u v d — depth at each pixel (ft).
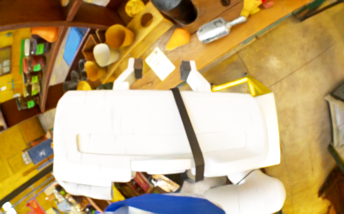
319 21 2.134
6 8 0.360
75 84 2.743
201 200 0.272
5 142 9.264
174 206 0.243
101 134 0.316
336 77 2.381
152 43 1.912
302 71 3.064
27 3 0.586
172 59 1.905
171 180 4.419
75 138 0.292
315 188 3.579
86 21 1.258
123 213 0.265
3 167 7.531
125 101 0.352
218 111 0.380
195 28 1.639
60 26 0.990
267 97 1.600
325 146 3.121
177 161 0.268
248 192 0.893
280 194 0.728
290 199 4.344
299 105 3.406
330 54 2.300
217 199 0.999
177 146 0.333
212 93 0.406
